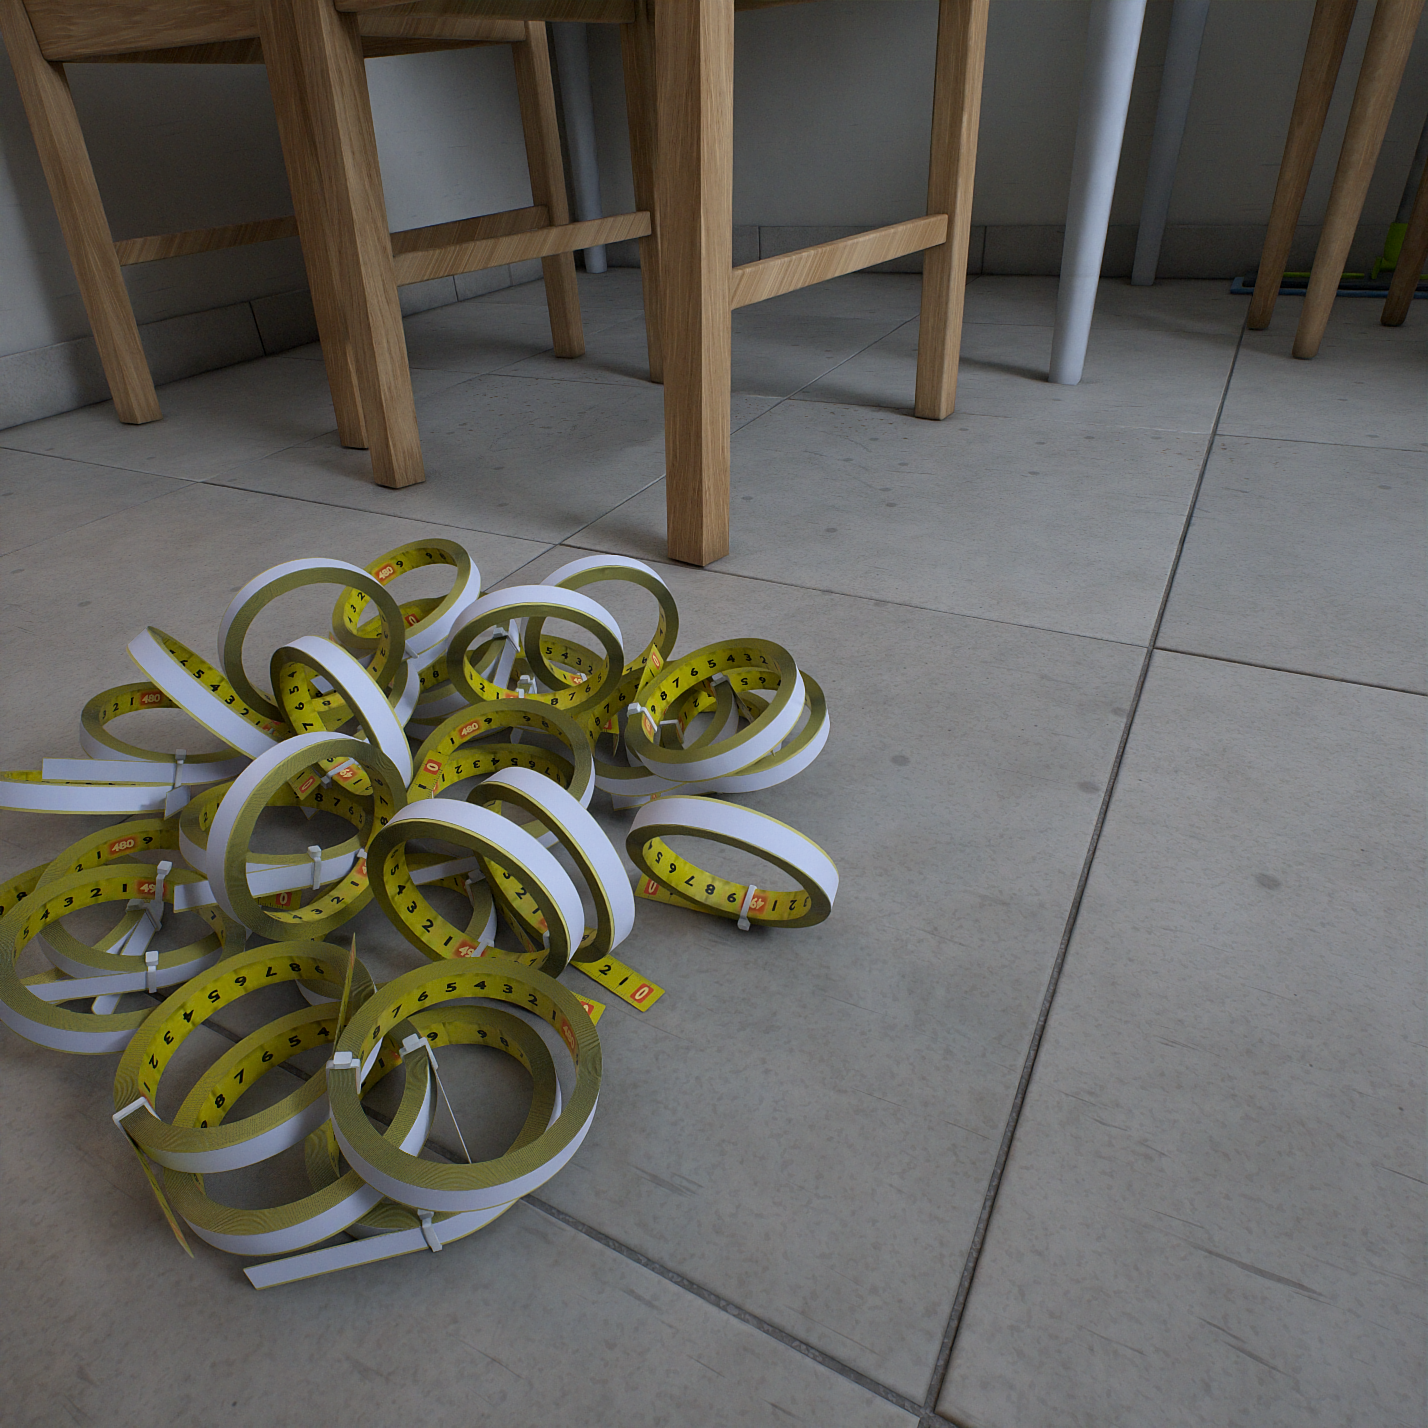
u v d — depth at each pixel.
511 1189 0.277
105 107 1.215
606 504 0.841
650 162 1.050
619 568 0.481
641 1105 0.334
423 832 0.329
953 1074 0.338
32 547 0.831
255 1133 0.290
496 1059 0.354
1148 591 0.642
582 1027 0.320
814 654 0.595
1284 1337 0.262
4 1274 0.297
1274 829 0.436
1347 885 0.404
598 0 0.937
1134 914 0.397
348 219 0.793
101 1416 0.262
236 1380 0.268
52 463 1.045
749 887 0.403
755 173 1.840
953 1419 0.251
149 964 0.375
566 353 1.333
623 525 0.797
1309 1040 0.341
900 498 0.813
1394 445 0.854
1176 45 1.379
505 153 1.845
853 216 1.795
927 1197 0.301
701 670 0.470
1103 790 0.467
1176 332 1.265
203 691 0.418
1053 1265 0.281
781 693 0.417
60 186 1.040
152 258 1.142
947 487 0.829
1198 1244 0.284
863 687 0.559
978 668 0.570
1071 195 0.986
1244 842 0.429
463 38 1.048
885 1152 0.314
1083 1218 0.292
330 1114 0.289
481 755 0.495
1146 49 1.468
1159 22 1.444
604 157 1.968
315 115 0.768
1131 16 0.889
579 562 0.482
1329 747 0.485
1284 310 1.341
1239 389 1.028
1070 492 0.802
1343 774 0.466
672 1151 0.319
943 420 0.994
